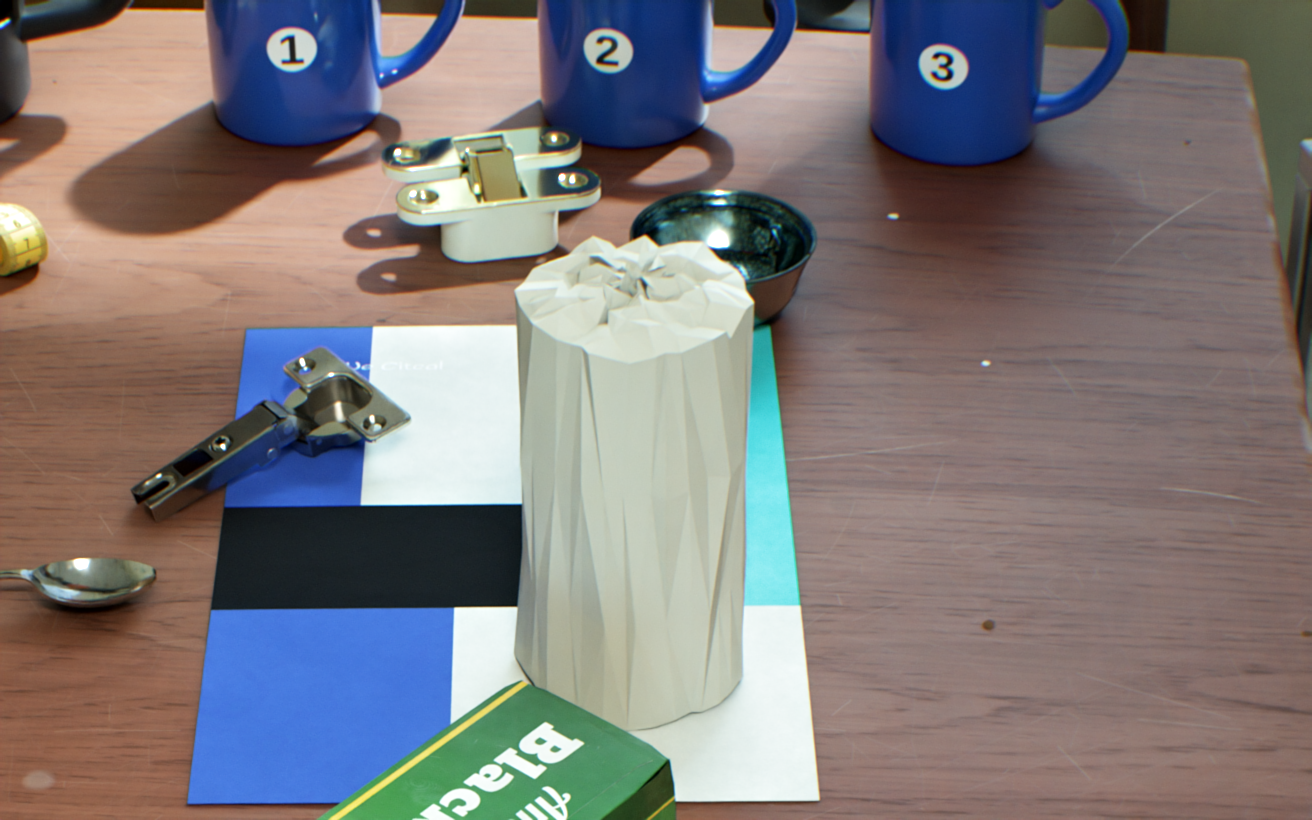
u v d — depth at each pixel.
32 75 1.549
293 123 1.473
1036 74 1.439
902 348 1.343
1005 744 1.152
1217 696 1.168
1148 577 1.222
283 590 1.232
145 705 1.185
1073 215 1.421
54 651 1.211
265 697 1.184
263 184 1.460
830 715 1.167
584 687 1.156
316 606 1.223
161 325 1.375
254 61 1.456
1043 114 1.452
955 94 1.427
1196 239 1.405
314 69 1.456
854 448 1.290
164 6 2.157
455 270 1.399
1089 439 1.291
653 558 1.118
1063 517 1.252
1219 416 1.301
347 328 1.365
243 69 1.462
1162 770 1.139
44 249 1.403
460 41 1.557
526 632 1.174
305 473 1.288
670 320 1.078
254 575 1.239
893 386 1.322
